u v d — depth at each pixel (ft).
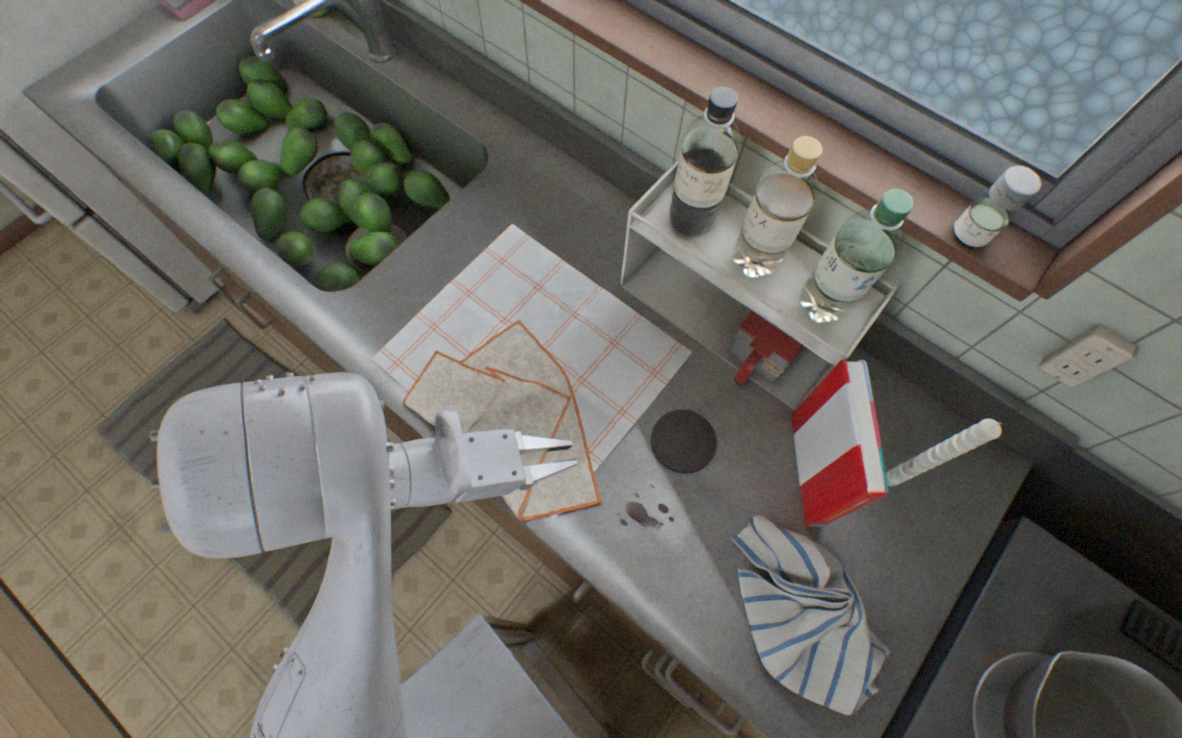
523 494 2.866
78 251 6.434
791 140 2.543
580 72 3.149
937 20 2.128
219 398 1.030
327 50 4.156
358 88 4.255
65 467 5.569
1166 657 2.644
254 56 4.382
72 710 4.838
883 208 2.041
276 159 4.368
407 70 3.908
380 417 1.132
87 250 6.440
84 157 4.472
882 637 2.678
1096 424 2.636
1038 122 2.154
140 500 5.465
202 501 0.957
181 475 0.947
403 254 3.389
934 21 2.136
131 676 4.934
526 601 5.184
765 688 2.597
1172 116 1.854
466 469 2.120
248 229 4.141
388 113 4.227
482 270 3.353
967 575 2.780
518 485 2.430
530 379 3.099
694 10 2.686
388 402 3.061
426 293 3.298
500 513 3.843
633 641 4.653
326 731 1.177
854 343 2.493
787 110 2.605
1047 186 2.253
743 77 2.674
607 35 2.760
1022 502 3.282
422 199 4.035
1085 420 2.659
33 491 5.484
